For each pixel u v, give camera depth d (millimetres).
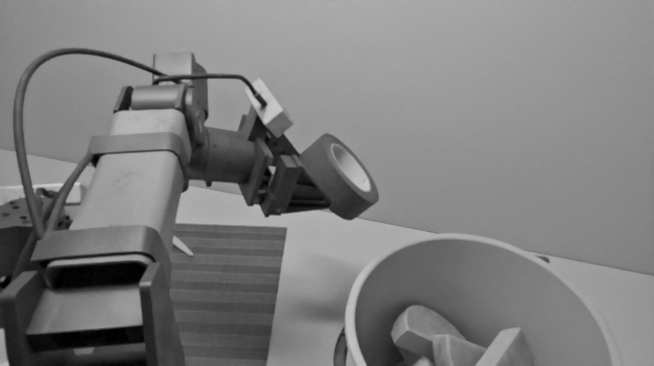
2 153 1177
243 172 533
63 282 280
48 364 275
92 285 279
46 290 275
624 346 755
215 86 900
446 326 652
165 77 435
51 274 277
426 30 728
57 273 285
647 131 725
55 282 282
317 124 886
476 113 785
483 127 796
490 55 723
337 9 747
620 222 830
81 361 285
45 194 543
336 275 868
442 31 722
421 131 834
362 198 592
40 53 973
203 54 865
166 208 327
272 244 928
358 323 548
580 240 875
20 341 249
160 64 509
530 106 753
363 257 905
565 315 550
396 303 638
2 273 472
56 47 952
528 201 857
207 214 1001
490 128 794
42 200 509
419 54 753
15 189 555
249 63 850
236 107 915
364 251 918
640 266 872
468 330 678
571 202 834
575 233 869
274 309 804
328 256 906
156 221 309
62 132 1096
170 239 333
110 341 269
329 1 743
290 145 627
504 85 745
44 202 507
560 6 658
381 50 767
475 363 586
